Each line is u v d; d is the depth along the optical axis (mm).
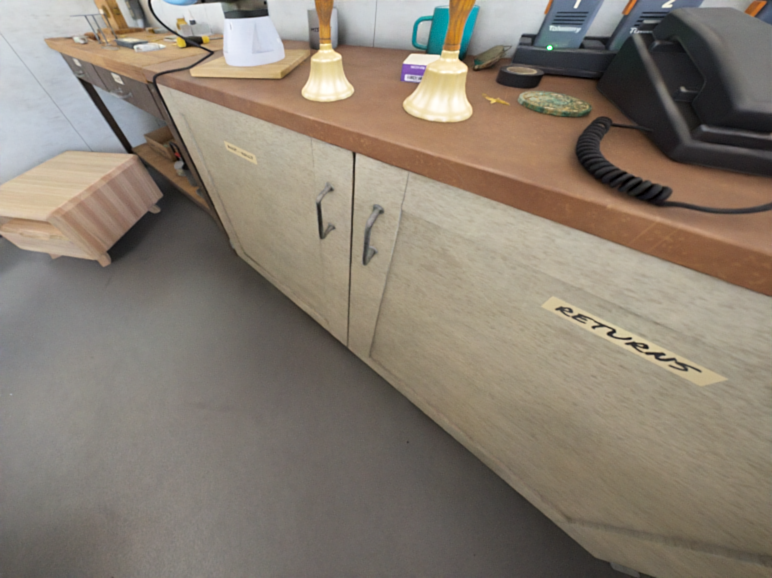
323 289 633
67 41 1019
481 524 536
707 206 155
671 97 211
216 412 698
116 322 906
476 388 420
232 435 660
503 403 393
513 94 324
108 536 543
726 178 175
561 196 174
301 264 637
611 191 169
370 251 373
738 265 138
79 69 1095
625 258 180
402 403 697
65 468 625
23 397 743
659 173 183
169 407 711
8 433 681
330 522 545
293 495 577
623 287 191
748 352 164
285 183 459
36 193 950
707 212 143
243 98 361
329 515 553
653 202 154
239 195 654
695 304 168
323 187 374
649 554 350
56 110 1286
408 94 341
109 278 1053
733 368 180
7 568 517
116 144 1552
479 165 200
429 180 249
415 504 560
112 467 623
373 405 696
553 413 331
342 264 472
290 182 445
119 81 786
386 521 543
